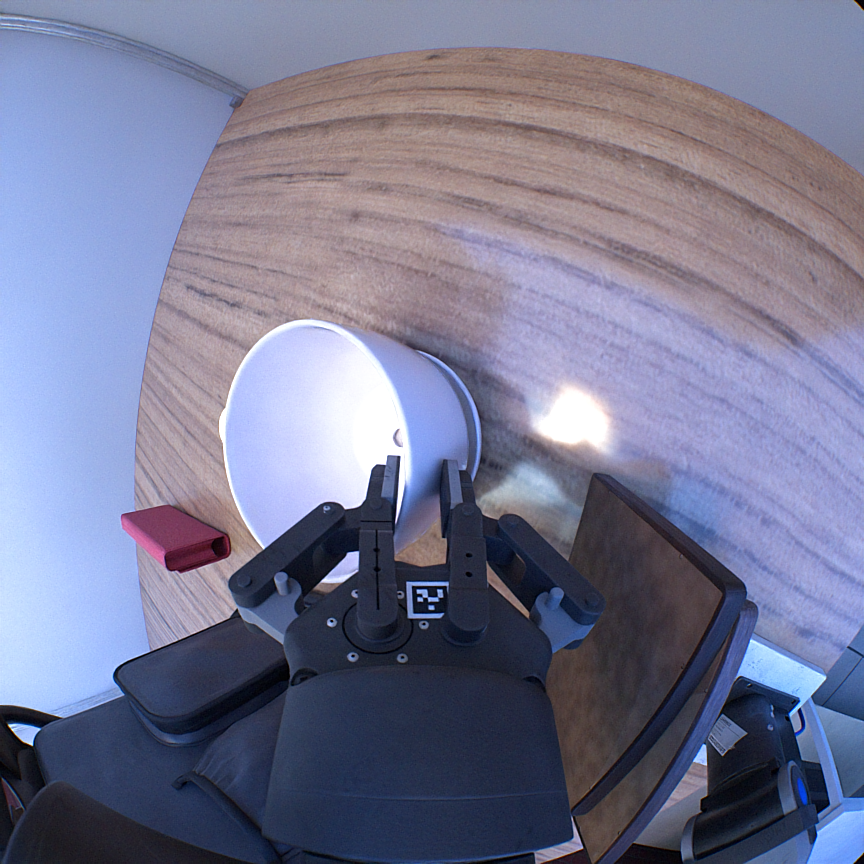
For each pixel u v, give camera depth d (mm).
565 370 255
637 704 114
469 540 135
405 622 108
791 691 146
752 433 192
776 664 160
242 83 396
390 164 306
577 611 115
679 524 222
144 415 589
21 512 403
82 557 563
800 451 172
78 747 111
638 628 139
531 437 271
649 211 211
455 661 96
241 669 237
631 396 235
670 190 200
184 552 404
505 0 160
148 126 340
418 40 257
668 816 676
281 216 378
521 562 158
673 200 200
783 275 165
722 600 90
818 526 162
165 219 476
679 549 126
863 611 124
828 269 141
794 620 167
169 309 521
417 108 287
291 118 371
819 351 157
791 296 165
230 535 461
